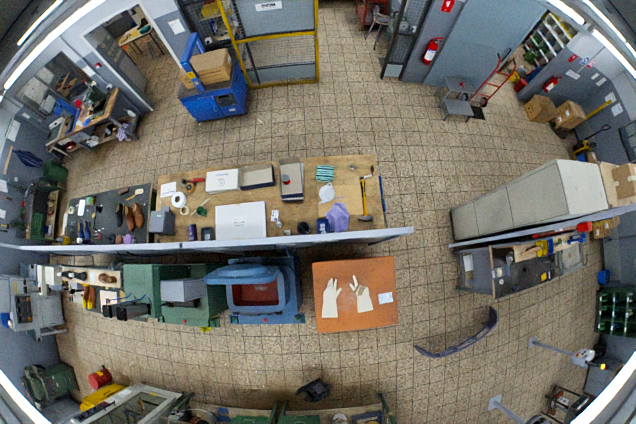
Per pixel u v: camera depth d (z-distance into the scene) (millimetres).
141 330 2695
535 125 3428
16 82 1152
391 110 3363
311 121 3310
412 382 2610
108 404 1528
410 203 3081
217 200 2193
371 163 2269
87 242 1949
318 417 2143
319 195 2107
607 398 120
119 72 2328
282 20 2324
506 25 1899
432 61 2951
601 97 2321
